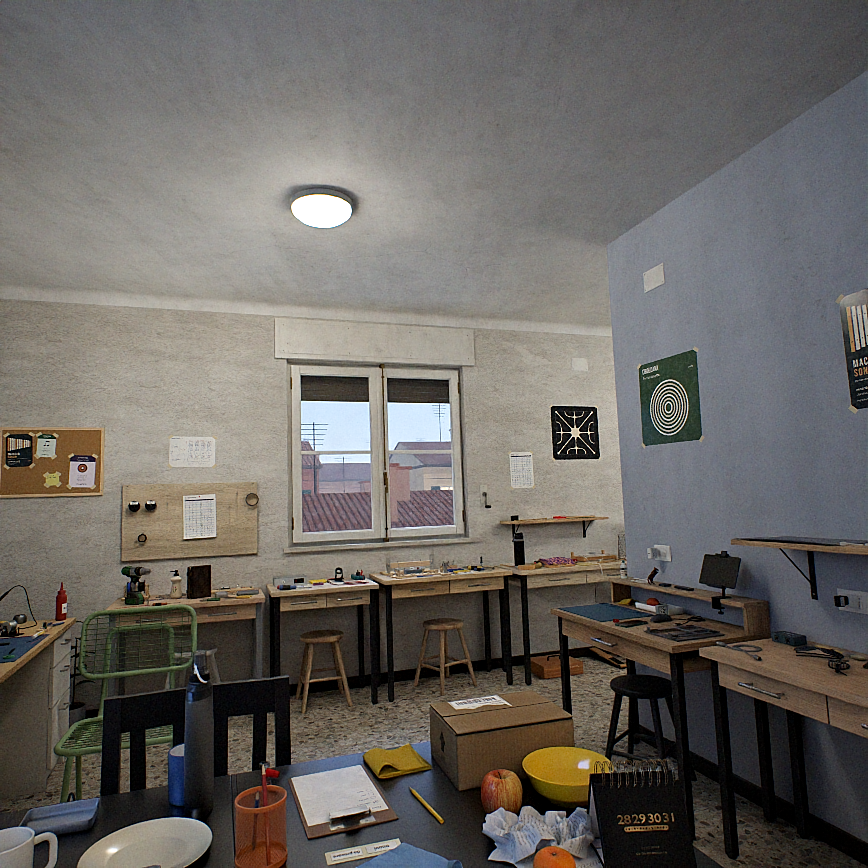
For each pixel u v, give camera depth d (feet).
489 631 15.792
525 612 14.622
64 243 11.209
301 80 7.096
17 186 9.194
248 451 14.615
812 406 7.916
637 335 11.230
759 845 7.687
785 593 8.289
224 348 14.691
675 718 7.993
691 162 9.161
